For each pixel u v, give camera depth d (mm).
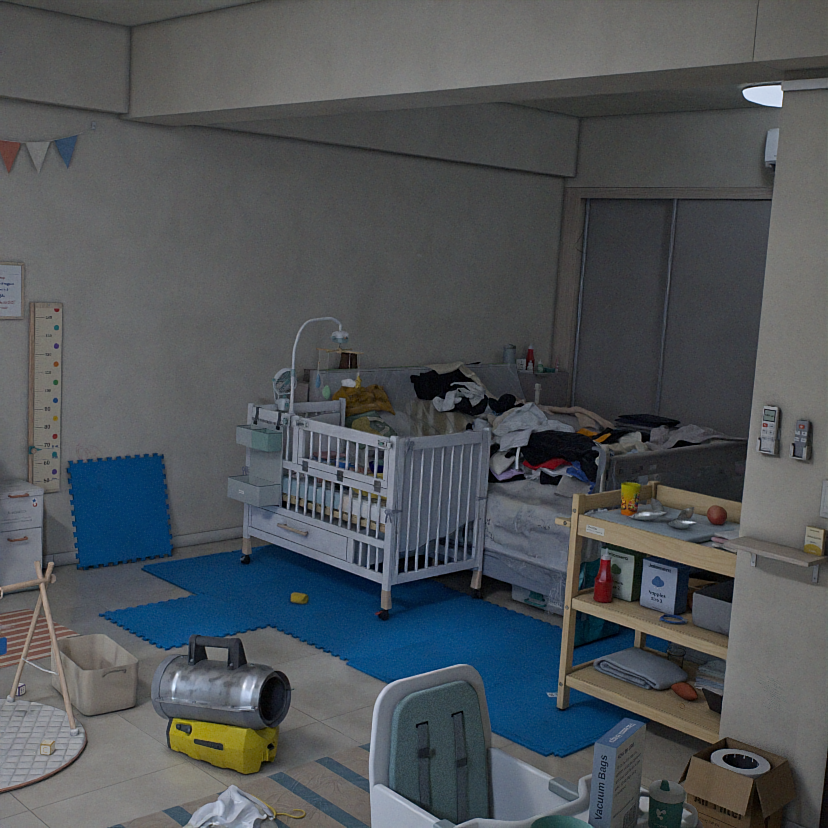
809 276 3614
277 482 6335
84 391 6372
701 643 4214
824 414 3602
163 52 5920
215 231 6816
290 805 3800
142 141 6404
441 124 7817
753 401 3780
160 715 4162
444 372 7734
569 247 8959
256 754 3993
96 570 6357
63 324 6230
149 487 6681
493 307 8599
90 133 6184
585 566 5434
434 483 5889
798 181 3625
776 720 3779
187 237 6690
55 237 6129
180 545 6943
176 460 6851
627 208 8643
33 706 4431
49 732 4209
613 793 2112
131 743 4207
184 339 6772
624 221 8669
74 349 6295
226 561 6653
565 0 4010
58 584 6063
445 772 2514
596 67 3928
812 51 3360
